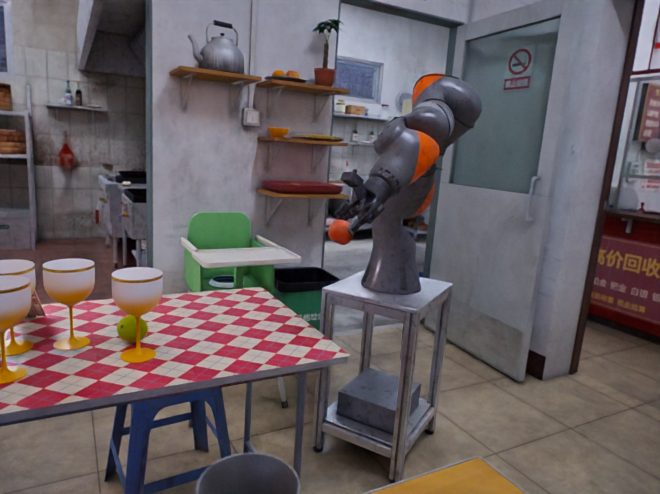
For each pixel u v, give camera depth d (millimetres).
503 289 2750
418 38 7286
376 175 1243
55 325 1231
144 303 1022
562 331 2720
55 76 5230
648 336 3475
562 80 2368
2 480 1676
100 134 5547
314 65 2670
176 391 974
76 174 5515
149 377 992
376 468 1869
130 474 1438
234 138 2543
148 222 2485
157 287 1039
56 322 1251
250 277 2427
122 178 4733
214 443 1960
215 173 2534
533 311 2593
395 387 2006
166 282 2530
